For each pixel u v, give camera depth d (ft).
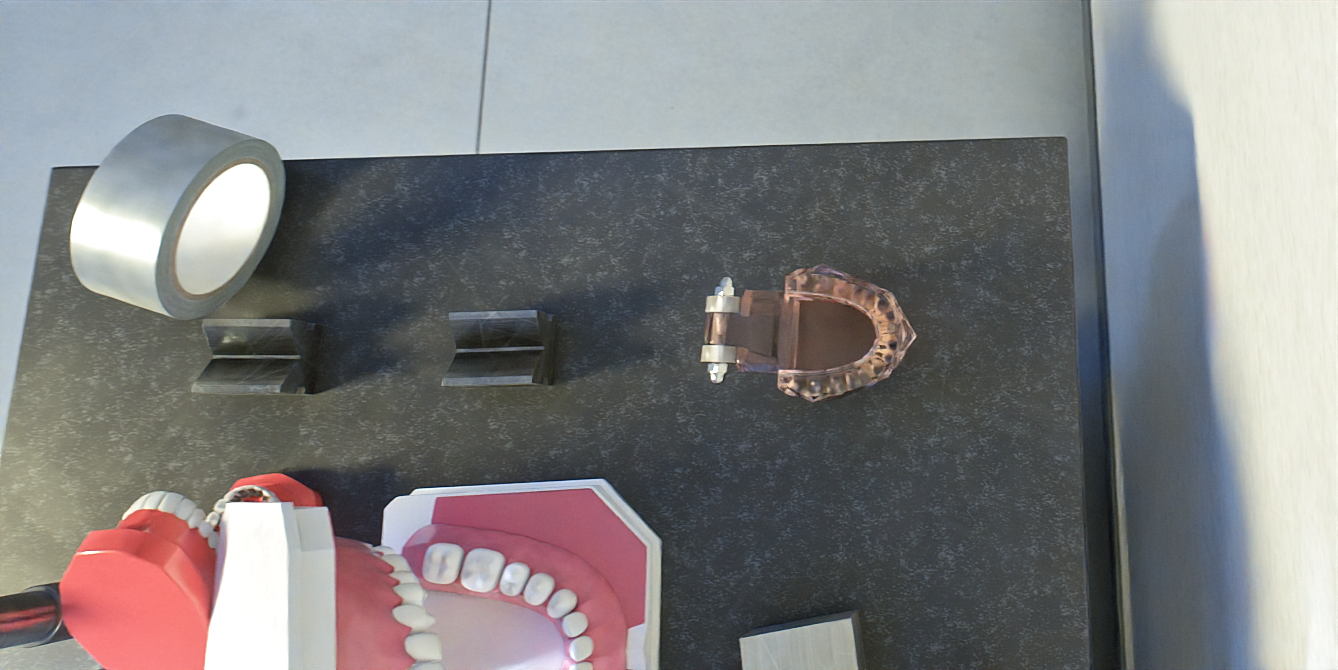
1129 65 4.227
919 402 2.647
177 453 2.618
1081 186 5.743
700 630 2.526
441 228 2.746
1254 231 2.307
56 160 5.772
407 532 2.477
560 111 5.837
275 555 1.964
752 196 2.766
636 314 2.696
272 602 1.939
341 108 5.840
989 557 2.564
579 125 5.819
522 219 2.752
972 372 2.664
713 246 2.736
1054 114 5.835
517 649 2.443
